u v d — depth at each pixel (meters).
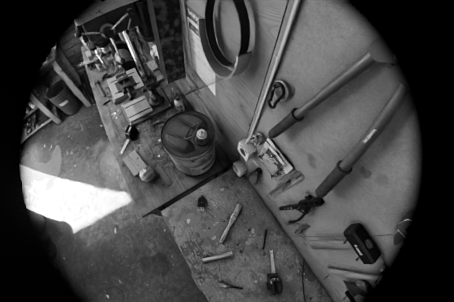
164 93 1.289
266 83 0.442
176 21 0.628
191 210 0.900
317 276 0.768
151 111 1.208
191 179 1.058
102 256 1.612
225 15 0.432
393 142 0.237
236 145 0.865
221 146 1.115
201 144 0.810
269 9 0.311
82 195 1.846
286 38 0.309
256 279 0.781
